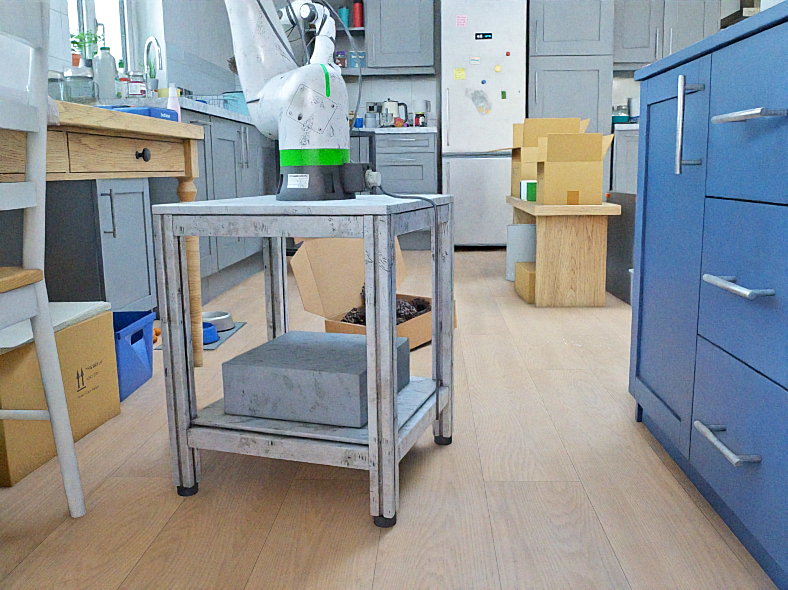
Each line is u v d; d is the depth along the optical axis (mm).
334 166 1351
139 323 2029
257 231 1224
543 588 1051
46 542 1201
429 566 1117
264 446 1293
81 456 1573
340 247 2604
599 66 5114
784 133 947
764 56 1001
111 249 2555
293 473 1473
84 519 1282
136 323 2008
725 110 1141
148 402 1943
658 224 1520
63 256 2474
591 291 3152
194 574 1102
